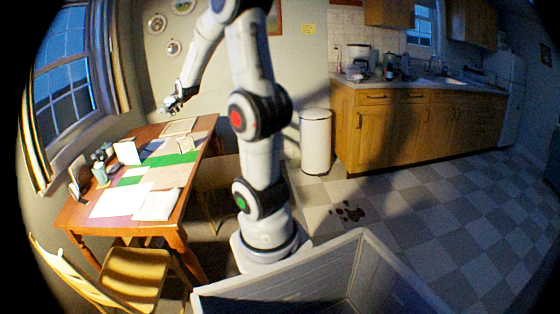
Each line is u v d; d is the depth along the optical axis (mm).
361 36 1975
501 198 1578
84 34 882
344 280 794
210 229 1586
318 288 730
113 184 830
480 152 2364
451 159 2280
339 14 1838
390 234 1462
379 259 615
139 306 589
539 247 905
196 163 973
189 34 1686
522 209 1367
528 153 2106
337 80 1899
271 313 685
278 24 1788
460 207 1593
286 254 637
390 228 1512
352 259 733
